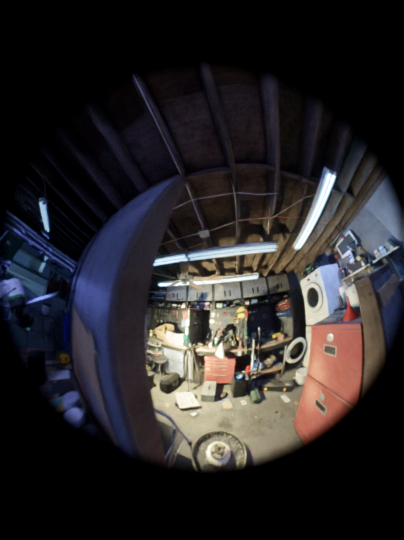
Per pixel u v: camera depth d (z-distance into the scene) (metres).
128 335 0.148
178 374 1.127
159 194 0.376
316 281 0.967
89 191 0.446
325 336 0.209
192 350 1.493
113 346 0.103
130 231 0.272
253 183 0.716
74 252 1.340
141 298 0.222
